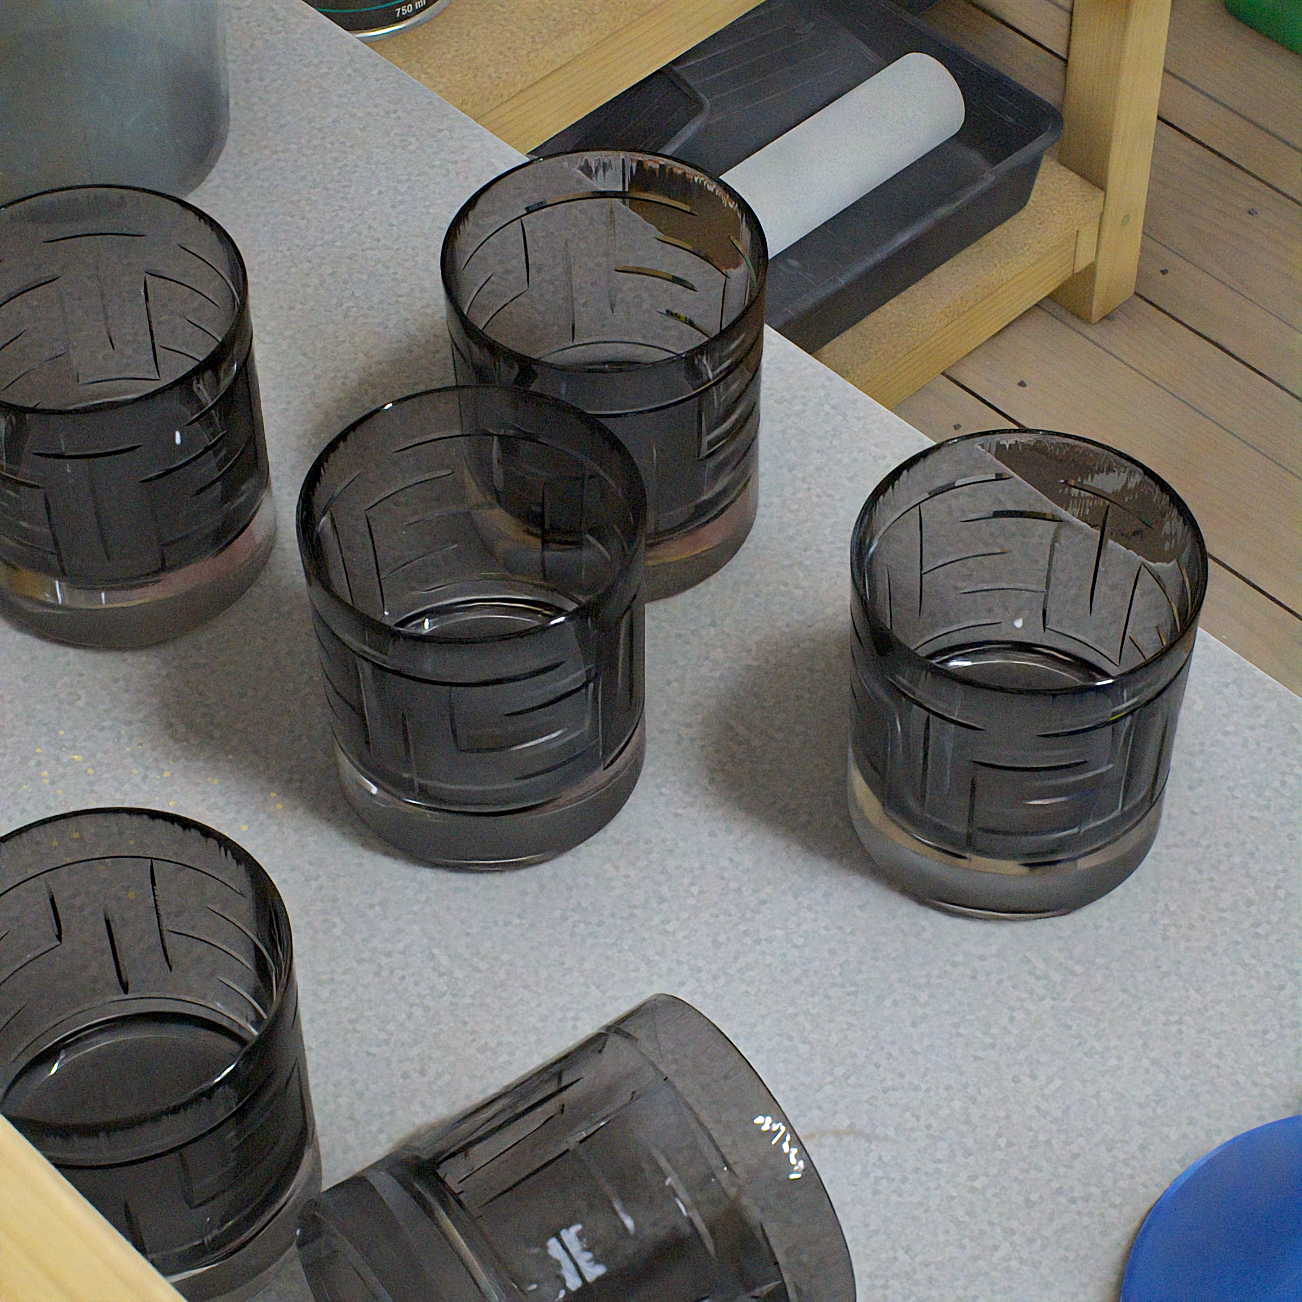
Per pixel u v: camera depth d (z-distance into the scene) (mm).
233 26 1029
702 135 2091
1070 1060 783
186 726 851
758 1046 786
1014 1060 783
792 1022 790
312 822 831
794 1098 777
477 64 1602
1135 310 2203
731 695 855
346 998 797
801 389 925
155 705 856
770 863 821
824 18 2157
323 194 979
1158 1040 786
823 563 884
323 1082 781
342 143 994
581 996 796
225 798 836
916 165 2114
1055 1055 783
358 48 1022
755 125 2099
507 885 817
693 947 805
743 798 834
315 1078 782
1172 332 2190
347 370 932
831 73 2130
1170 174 2289
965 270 2056
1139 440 2127
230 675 862
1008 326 2195
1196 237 2248
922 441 912
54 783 840
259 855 824
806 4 2163
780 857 822
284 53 1021
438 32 1618
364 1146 770
